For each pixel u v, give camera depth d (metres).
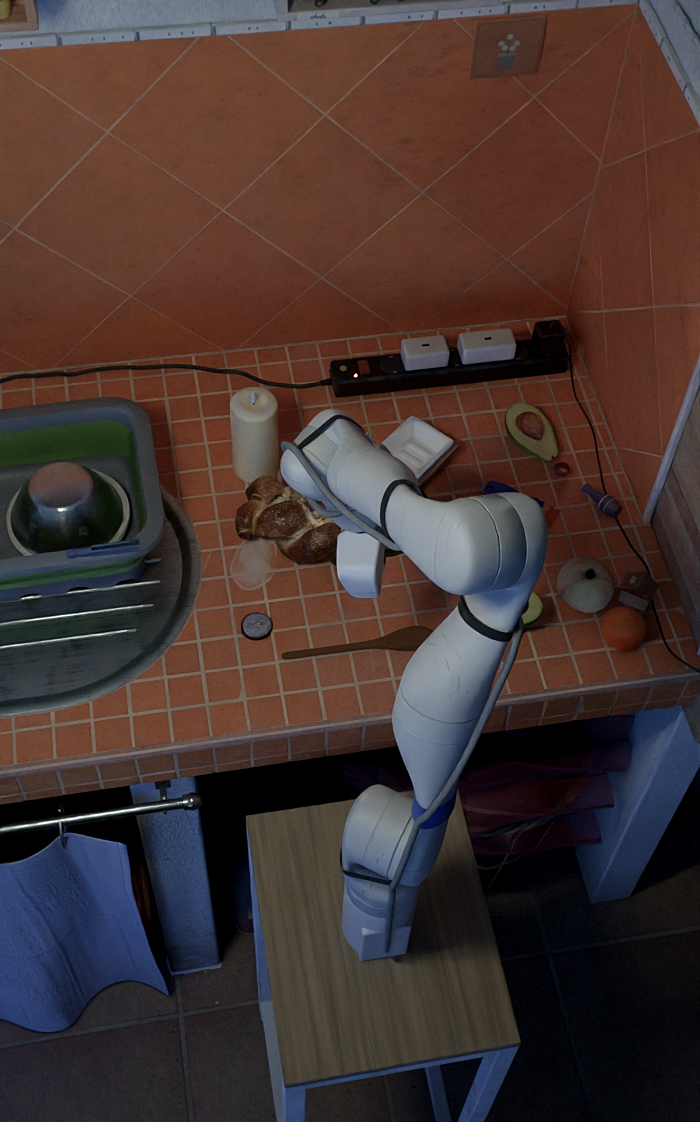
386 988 1.708
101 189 1.943
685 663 1.926
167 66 1.801
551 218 2.144
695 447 1.864
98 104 1.829
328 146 1.953
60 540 1.922
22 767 1.796
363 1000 1.698
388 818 1.485
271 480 2.019
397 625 1.950
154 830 2.048
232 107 1.871
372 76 1.871
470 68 1.885
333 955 1.730
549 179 2.079
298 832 1.826
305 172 1.983
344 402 2.199
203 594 1.968
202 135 1.899
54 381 2.200
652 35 1.817
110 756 1.811
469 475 2.119
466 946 1.743
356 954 1.732
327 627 1.943
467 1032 1.680
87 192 1.942
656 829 2.420
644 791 2.273
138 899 2.655
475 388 2.228
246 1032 2.519
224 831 2.485
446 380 2.209
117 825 2.748
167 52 1.785
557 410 2.207
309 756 1.909
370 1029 1.678
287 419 2.172
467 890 1.787
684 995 2.593
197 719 1.848
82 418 2.008
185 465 2.108
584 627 1.961
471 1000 1.703
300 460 1.475
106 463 2.075
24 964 2.221
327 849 1.813
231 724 1.845
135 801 1.958
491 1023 1.688
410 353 2.160
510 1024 1.688
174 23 1.764
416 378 2.192
